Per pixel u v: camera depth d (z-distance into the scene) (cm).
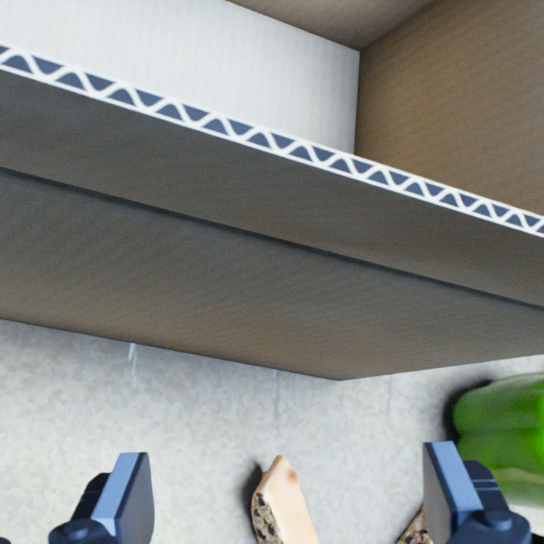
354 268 28.6
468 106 46.8
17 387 43.9
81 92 12.0
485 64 46.3
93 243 28.7
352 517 51.7
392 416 54.3
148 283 33.0
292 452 50.6
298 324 37.6
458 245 19.1
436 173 48.1
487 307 31.7
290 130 54.1
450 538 16.1
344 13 53.6
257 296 33.4
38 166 20.8
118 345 46.8
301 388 51.6
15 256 31.2
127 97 12.2
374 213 17.0
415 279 29.3
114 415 46.0
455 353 40.6
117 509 18.6
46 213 26.1
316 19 54.6
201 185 18.3
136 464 20.8
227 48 53.0
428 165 48.9
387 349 41.3
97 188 22.8
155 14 51.0
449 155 47.5
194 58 51.8
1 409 43.3
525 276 22.3
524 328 34.4
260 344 43.2
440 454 19.9
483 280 25.6
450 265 23.4
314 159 13.6
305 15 54.2
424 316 34.0
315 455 51.2
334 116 55.9
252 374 50.3
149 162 16.7
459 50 48.5
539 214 40.7
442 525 18.5
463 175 46.1
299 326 38.0
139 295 35.1
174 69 51.0
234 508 48.2
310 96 55.3
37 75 11.7
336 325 37.1
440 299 31.3
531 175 41.7
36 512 43.2
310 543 46.7
